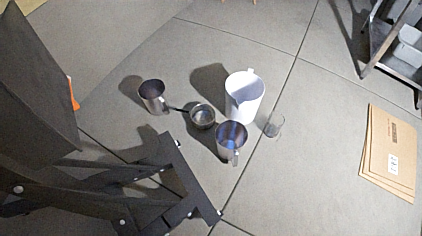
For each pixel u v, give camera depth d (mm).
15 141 178
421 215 783
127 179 815
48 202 379
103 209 574
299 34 1521
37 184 310
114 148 1039
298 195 902
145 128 1098
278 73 1291
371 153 966
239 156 1011
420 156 961
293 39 1483
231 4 1757
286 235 813
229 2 1778
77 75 1090
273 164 985
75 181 471
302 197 896
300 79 1265
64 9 817
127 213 737
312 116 1122
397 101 1180
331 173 948
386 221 797
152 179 959
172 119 1124
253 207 884
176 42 1463
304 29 1563
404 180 872
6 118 153
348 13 1776
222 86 1236
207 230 837
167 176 964
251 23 1586
